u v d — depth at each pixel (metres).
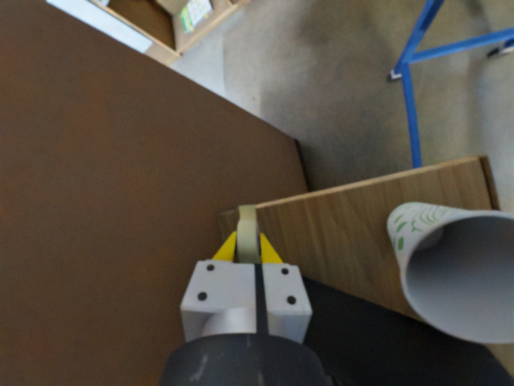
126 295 0.160
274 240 0.257
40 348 0.103
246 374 0.054
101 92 0.181
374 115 0.909
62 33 0.156
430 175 0.169
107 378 0.128
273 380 0.053
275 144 0.691
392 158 0.889
